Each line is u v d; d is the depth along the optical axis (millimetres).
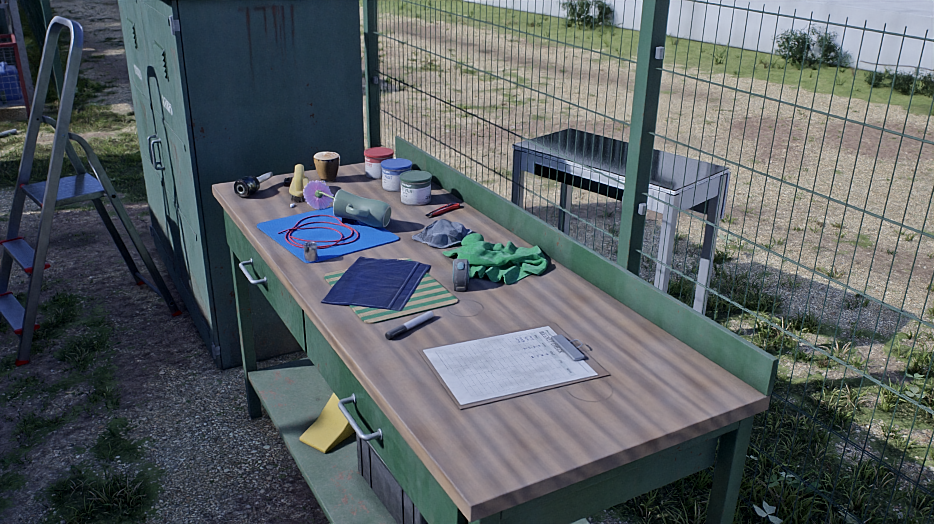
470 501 1265
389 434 1570
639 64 2481
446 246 2164
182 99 2786
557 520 1463
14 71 6662
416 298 1886
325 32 2927
